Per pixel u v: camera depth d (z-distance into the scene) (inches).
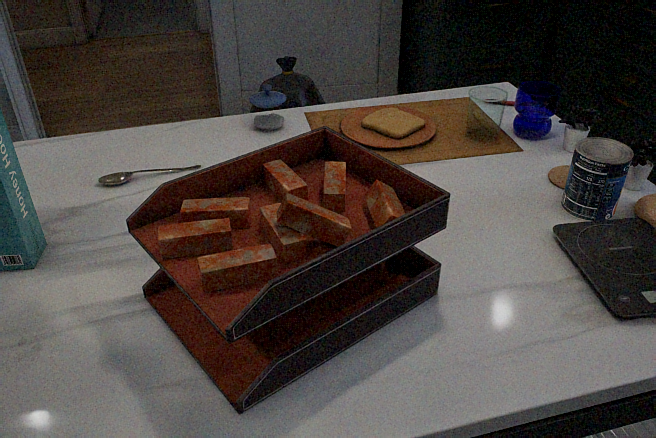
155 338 30.67
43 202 41.58
